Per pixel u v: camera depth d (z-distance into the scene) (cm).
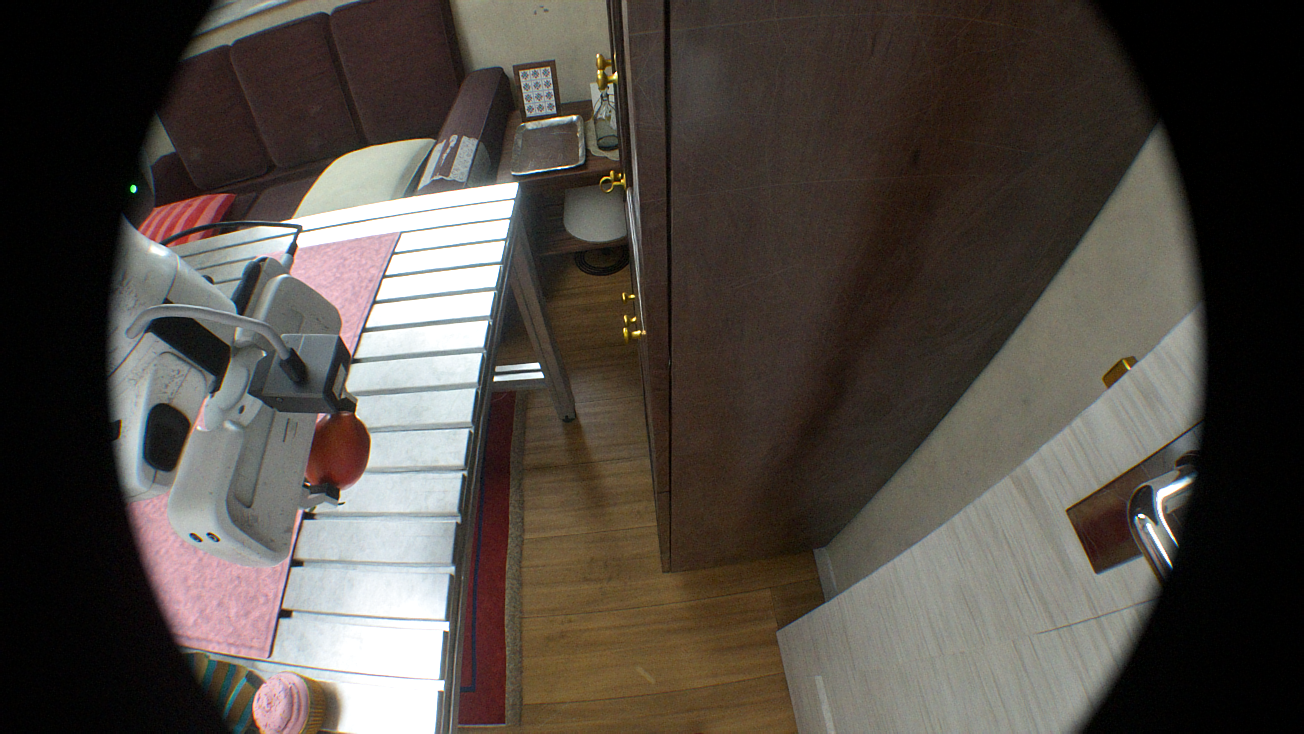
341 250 71.4
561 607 105.3
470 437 51.5
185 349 18.9
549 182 126.2
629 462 127.3
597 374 144.5
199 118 133.0
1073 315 35.4
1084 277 33.7
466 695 92.7
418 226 74.3
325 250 71.8
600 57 57.6
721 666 96.7
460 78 150.6
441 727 35.0
